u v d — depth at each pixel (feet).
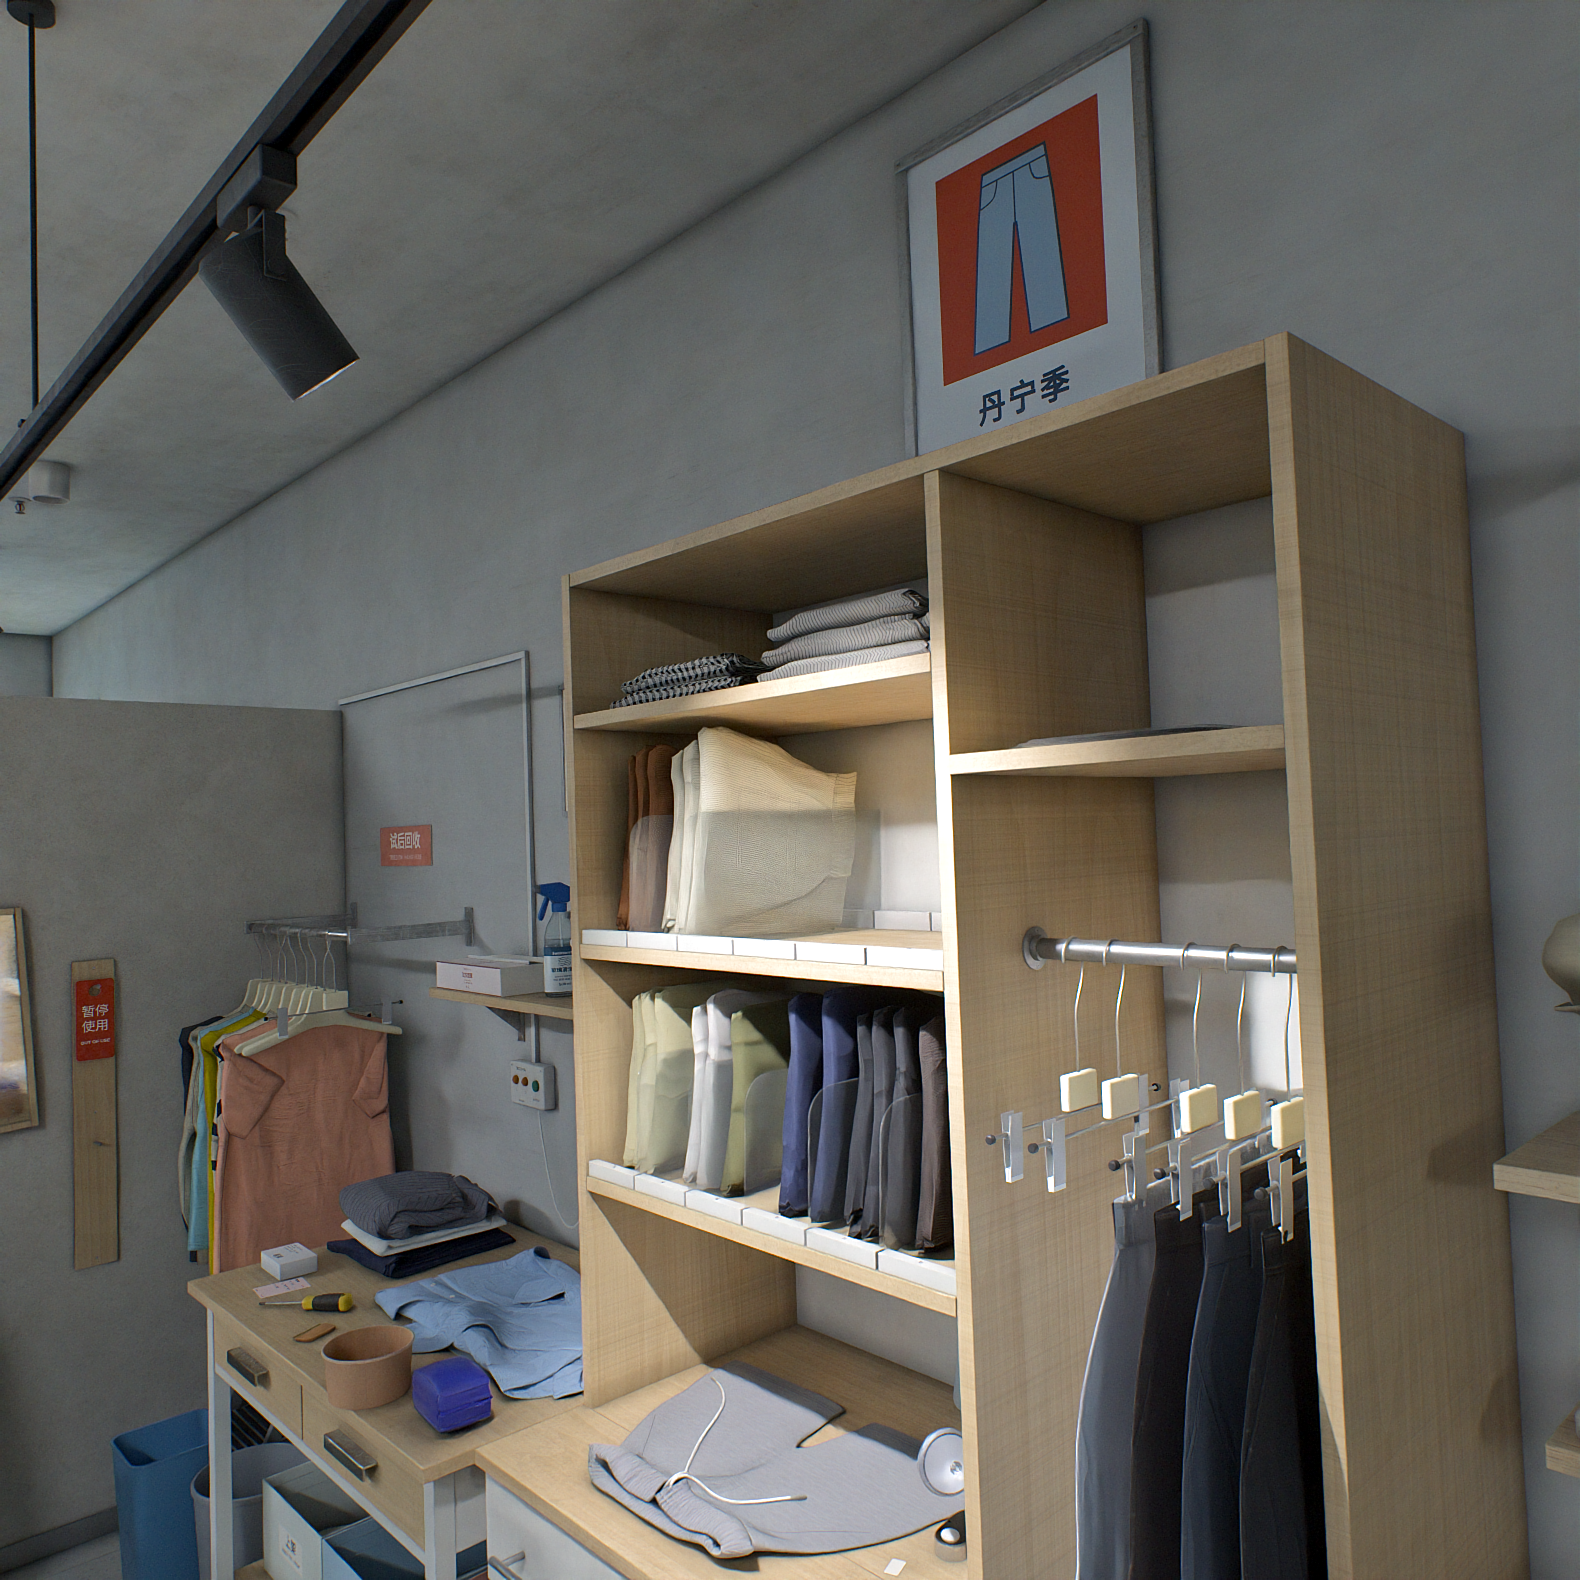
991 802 4.608
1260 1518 3.375
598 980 6.329
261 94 6.402
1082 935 4.974
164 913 10.909
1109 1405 3.748
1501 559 4.417
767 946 5.204
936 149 6.339
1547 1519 4.304
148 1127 10.727
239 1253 9.755
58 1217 10.222
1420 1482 3.716
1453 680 4.289
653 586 6.397
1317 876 3.449
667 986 6.319
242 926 11.363
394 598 11.246
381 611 11.454
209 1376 8.453
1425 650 4.119
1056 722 4.929
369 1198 8.725
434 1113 10.637
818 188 7.068
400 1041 11.139
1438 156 4.577
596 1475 5.422
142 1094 10.709
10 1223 9.986
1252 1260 3.739
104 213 7.525
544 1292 7.887
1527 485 4.355
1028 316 5.937
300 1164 10.101
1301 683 3.473
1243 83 5.148
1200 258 5.293
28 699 10.274
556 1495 5.355
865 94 6.585
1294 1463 3.475
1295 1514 3.452
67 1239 10.258
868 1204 5.016
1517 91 4.381
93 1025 10.406
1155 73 5.455
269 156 3.301
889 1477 5.364
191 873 11.082
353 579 11.930
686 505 7.989
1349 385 3.795
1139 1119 4.843
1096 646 5.161
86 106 6.451
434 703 10.648
